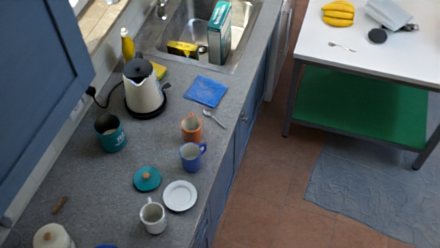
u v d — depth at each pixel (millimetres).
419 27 2346
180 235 1551
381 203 2594
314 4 2468
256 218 2551
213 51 2124
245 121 2205
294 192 2645
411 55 2227
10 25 892
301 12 3595
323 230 2503
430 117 2955
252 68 2012
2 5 857
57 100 1119
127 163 1727
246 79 1974
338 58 2222
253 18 2207
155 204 1529
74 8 1817
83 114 1870
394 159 2768
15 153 1010
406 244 2448
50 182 1682
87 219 1592
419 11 2420
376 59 2214
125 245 1533
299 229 2508
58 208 1612
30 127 1040
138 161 1731
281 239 2475
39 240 1430
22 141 1024
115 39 1992
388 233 2485
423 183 2667
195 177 1686
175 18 2274
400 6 2447
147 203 1522
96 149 1767
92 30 1794
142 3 2168
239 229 2513
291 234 2491
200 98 1903
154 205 1536
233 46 2336
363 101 2750
